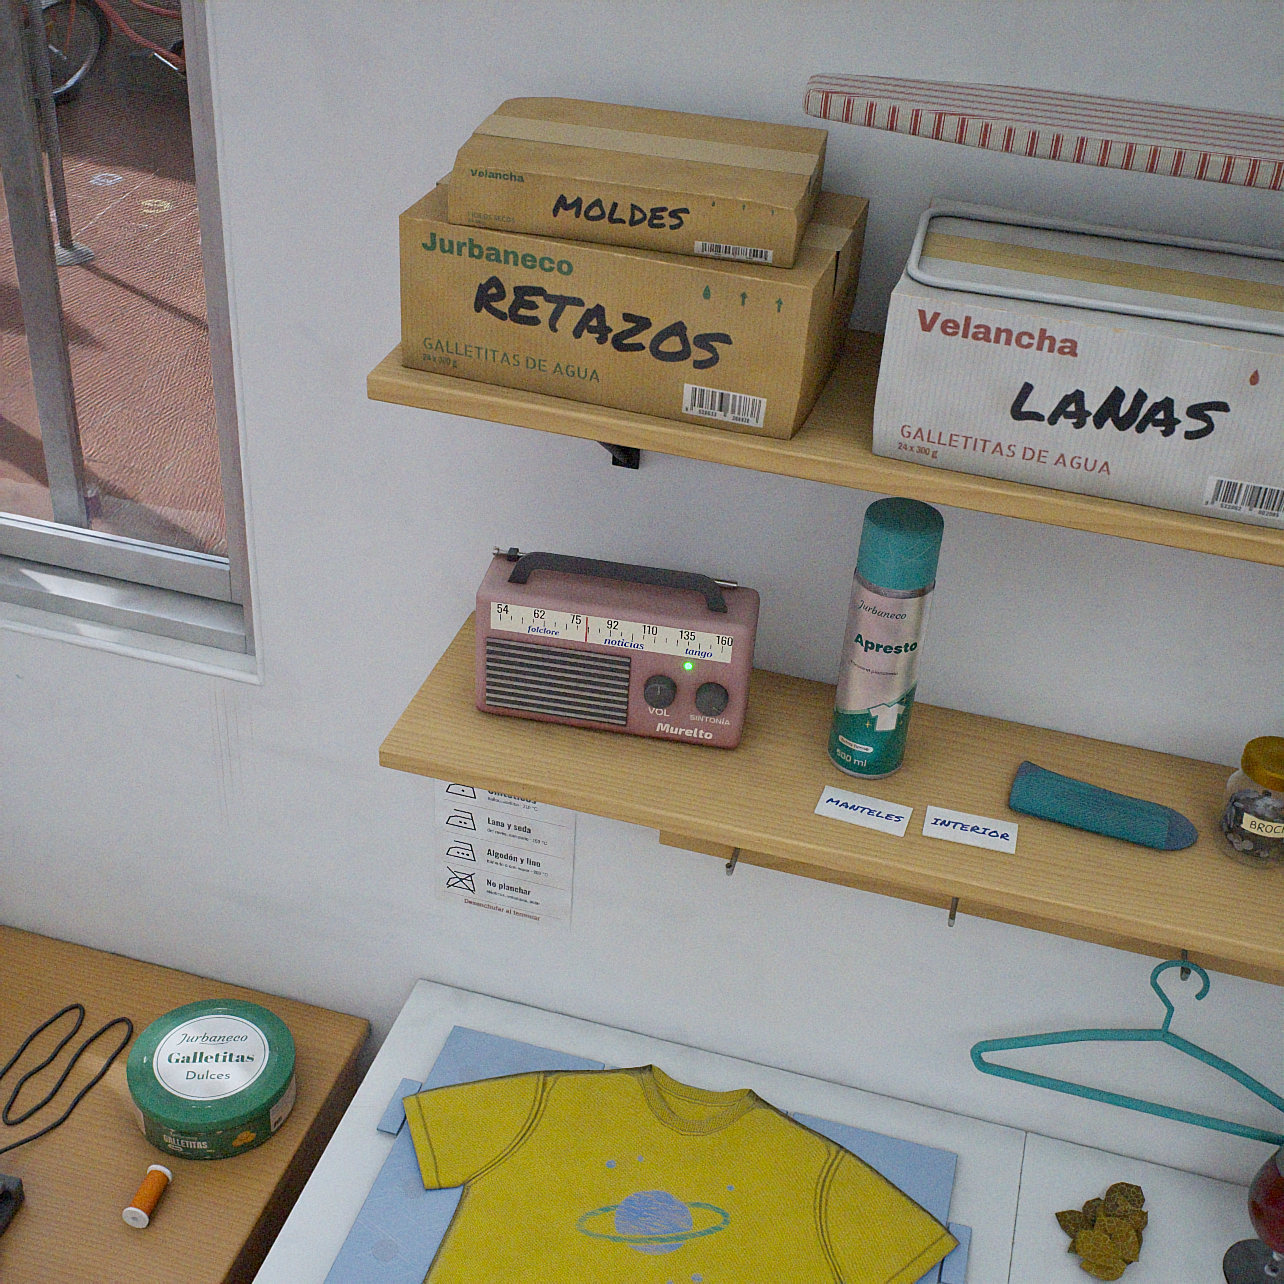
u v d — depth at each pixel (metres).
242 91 1.407
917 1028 1.752
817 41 1.261
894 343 1.139
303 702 1.745
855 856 1.360
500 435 1.514
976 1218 1.687
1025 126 1.089
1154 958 1.623
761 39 1.272
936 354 1.134
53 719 1.857
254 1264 1.792
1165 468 1.132
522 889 1.799
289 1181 1.847
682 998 1.821
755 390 1.184
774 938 1.740
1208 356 1.086
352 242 1.453
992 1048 1.664
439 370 1.253
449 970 1.896
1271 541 1.126
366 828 1.815
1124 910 1.325
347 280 1.473
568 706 1.452
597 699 1.445
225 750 1.811
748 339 1.166
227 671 1.752
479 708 1.475
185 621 1.779
